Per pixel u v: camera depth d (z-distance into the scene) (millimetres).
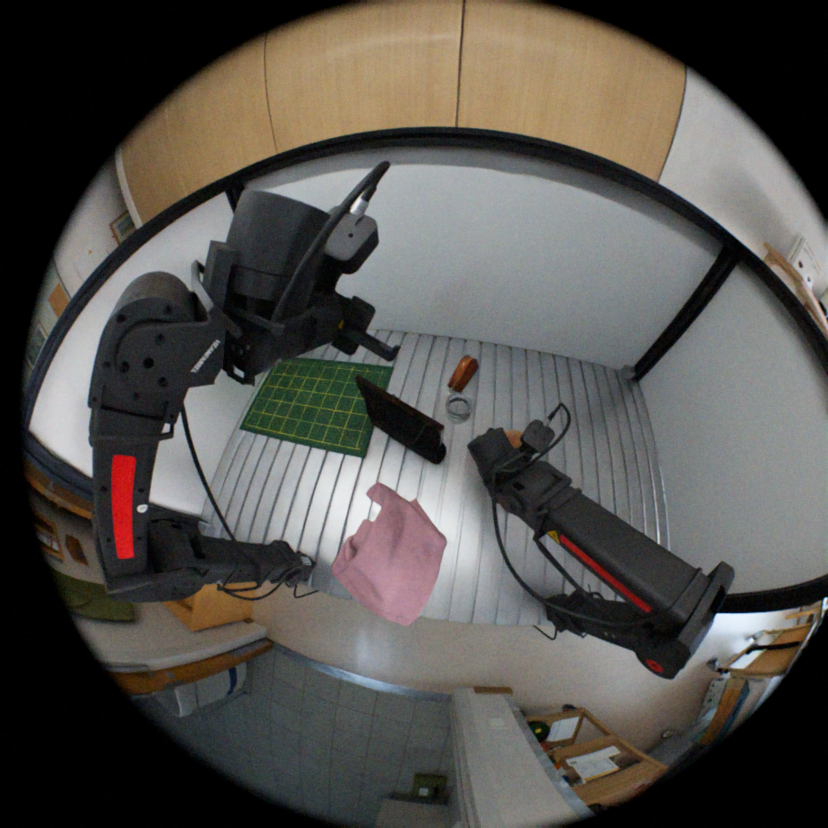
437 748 546
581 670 781
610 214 365
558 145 253
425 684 778
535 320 684
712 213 268
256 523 483
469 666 837
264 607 891
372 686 749
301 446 594
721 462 369
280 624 860
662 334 587
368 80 199
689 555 392
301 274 97
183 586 124
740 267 270
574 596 349
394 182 391
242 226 76
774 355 221
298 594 963
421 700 726
